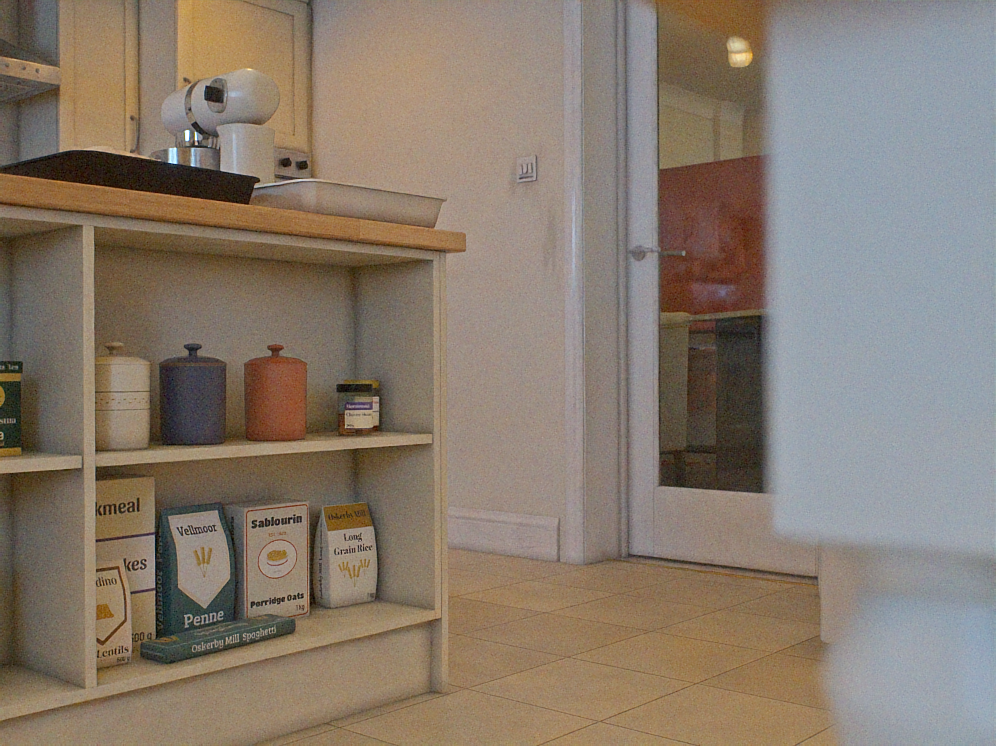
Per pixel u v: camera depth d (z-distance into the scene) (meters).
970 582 0.207
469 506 4.075
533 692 2.253
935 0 0.204
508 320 3.950
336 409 2.347
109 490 1.878
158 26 4.236
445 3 4.144
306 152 4.598
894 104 0.209
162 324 2.043
